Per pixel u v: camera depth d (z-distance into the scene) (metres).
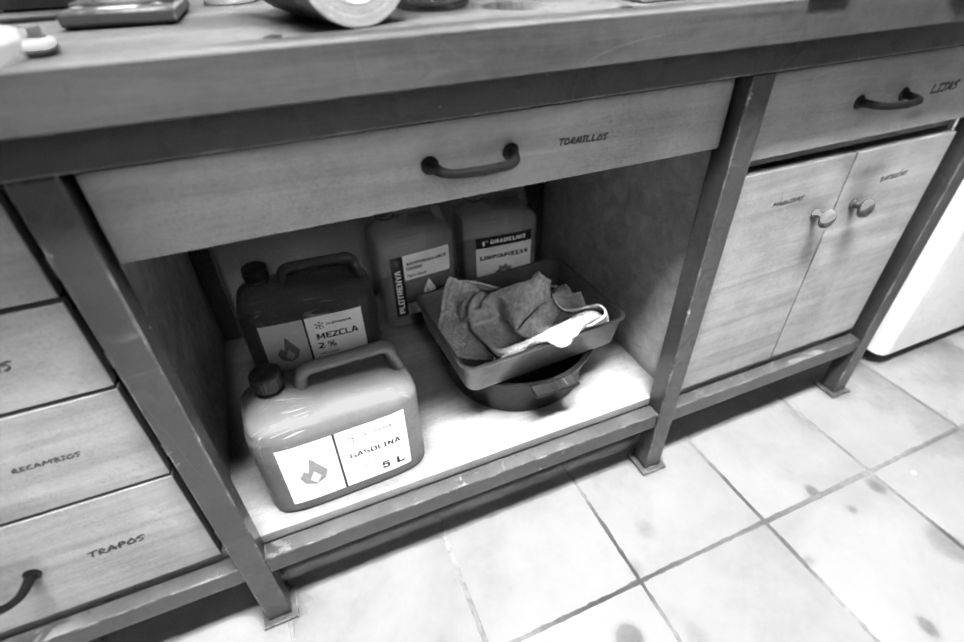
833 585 0.956
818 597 0.940
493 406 1.039
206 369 0.968
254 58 0.417
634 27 0.529
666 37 0.549
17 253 0.475
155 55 0.401
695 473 1.153
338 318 1.061
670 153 0.709
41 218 0.447
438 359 1.168
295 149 0.518
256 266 1.016
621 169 1.025
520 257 1.281
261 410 0.776
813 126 0.788
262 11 0.588
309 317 1.037
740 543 1.023
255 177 0.519
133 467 0.655
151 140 0.446
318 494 0.861
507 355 0.967
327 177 0.546
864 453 1.187
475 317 1.045
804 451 1.194
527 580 0.974
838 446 1.206
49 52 0.402
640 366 1.137
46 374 0.547
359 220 1.278
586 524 1.061
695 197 0.862
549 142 0.626
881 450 1.193
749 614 0.919
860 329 1.219
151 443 0.646
